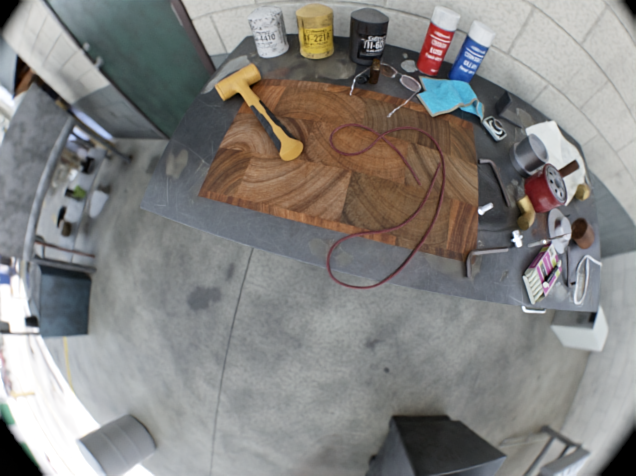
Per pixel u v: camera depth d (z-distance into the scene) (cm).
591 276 27.8
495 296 30.9
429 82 44.0
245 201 37.6
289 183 38.0
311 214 36.4
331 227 35.7
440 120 40.6
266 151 40.1
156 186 40.2
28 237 48.8
